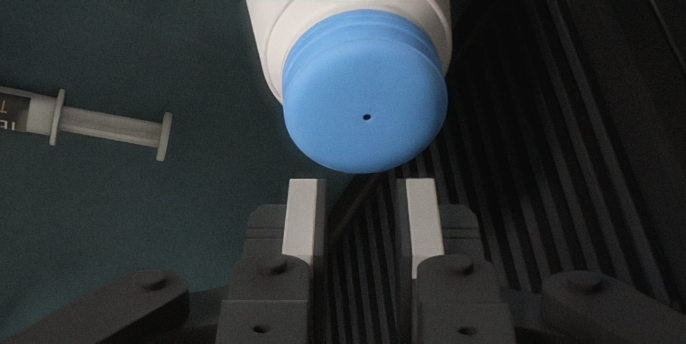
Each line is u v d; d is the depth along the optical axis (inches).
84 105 18.56
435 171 16.90
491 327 7.61
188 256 20.03
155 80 18.29
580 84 14.29
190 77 18.24
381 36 13.04
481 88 16.66
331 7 13.70
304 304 7.98
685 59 13.98
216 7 17.61
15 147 19.01
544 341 8.39
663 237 11.78
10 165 19.20
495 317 7.71
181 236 19.82
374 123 13.40
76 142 18.93
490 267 8.74
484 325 7.64
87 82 18.35
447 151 17.14
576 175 13.95
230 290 8.65
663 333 7.85
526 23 16.27
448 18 14.12
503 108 15.81
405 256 9.06
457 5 17.45
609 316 8.07
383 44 13.01
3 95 18.01
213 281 20.29
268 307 7.98
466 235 9.67
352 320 17.66
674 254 11.54
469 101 16.98
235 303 8.04
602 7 14.20
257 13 14.60
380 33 13.08
